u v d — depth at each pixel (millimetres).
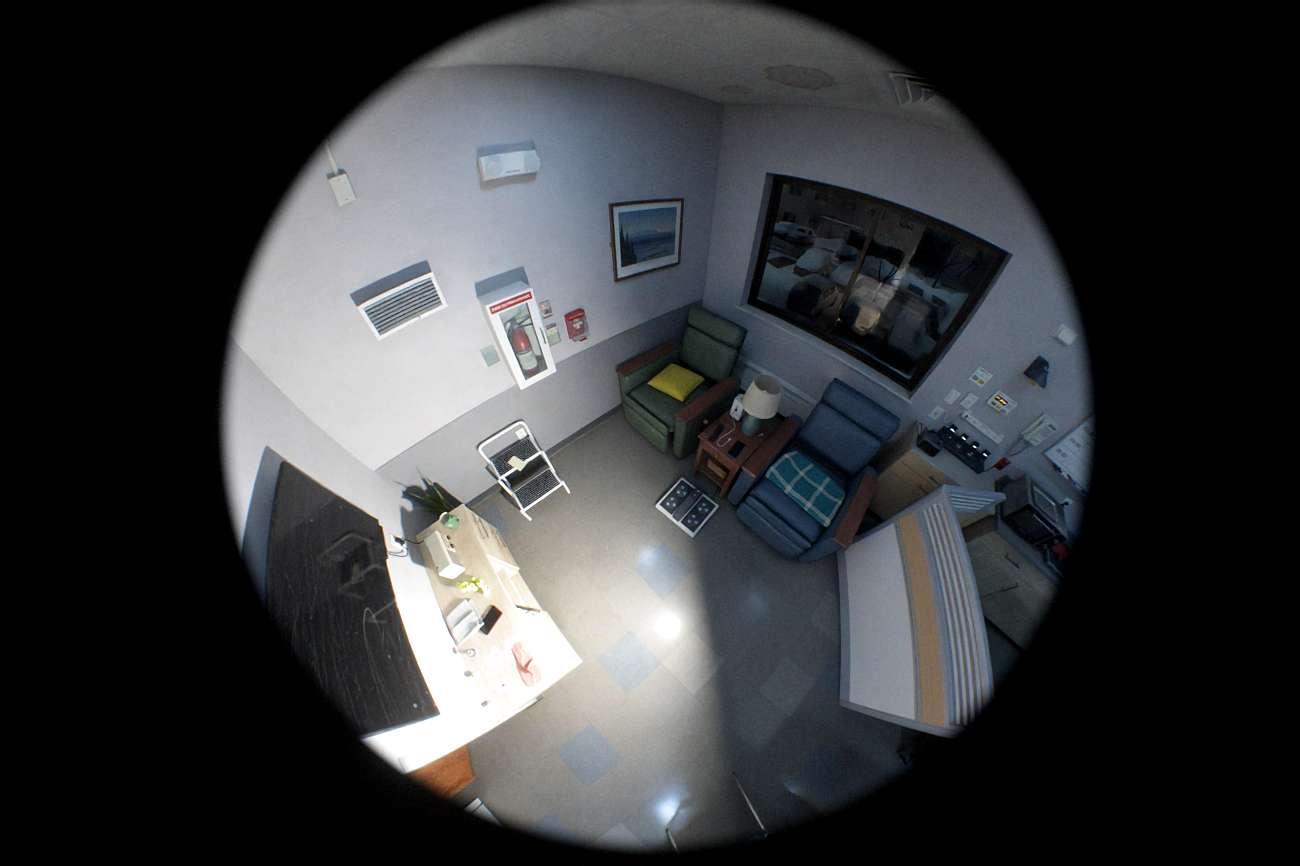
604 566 1830
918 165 849
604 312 1944
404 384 1182
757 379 1667
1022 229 620
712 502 2091
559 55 605
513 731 1036
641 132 1195
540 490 1989
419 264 935
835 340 2017
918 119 682
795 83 772
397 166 622
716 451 1833
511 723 1068
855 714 1061
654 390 2406
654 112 1139
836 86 683
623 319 2121
